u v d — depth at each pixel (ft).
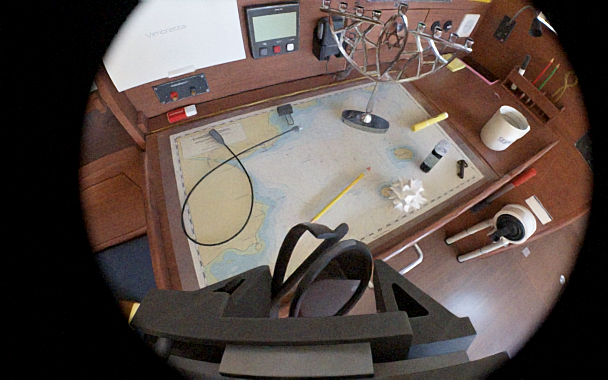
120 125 1.522
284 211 1.292
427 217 1.394
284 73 1.813
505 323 3.438
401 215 1.377
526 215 2.641
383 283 0.328
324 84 1.943
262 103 1.725
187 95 1.531
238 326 0.193
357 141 1.646
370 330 0.187
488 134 1.750
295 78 1.907
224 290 0.290
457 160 1.681
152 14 0.926
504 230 2.788
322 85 1.932
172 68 1.208
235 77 1.627
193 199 1.252
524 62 2.053
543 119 2.155
